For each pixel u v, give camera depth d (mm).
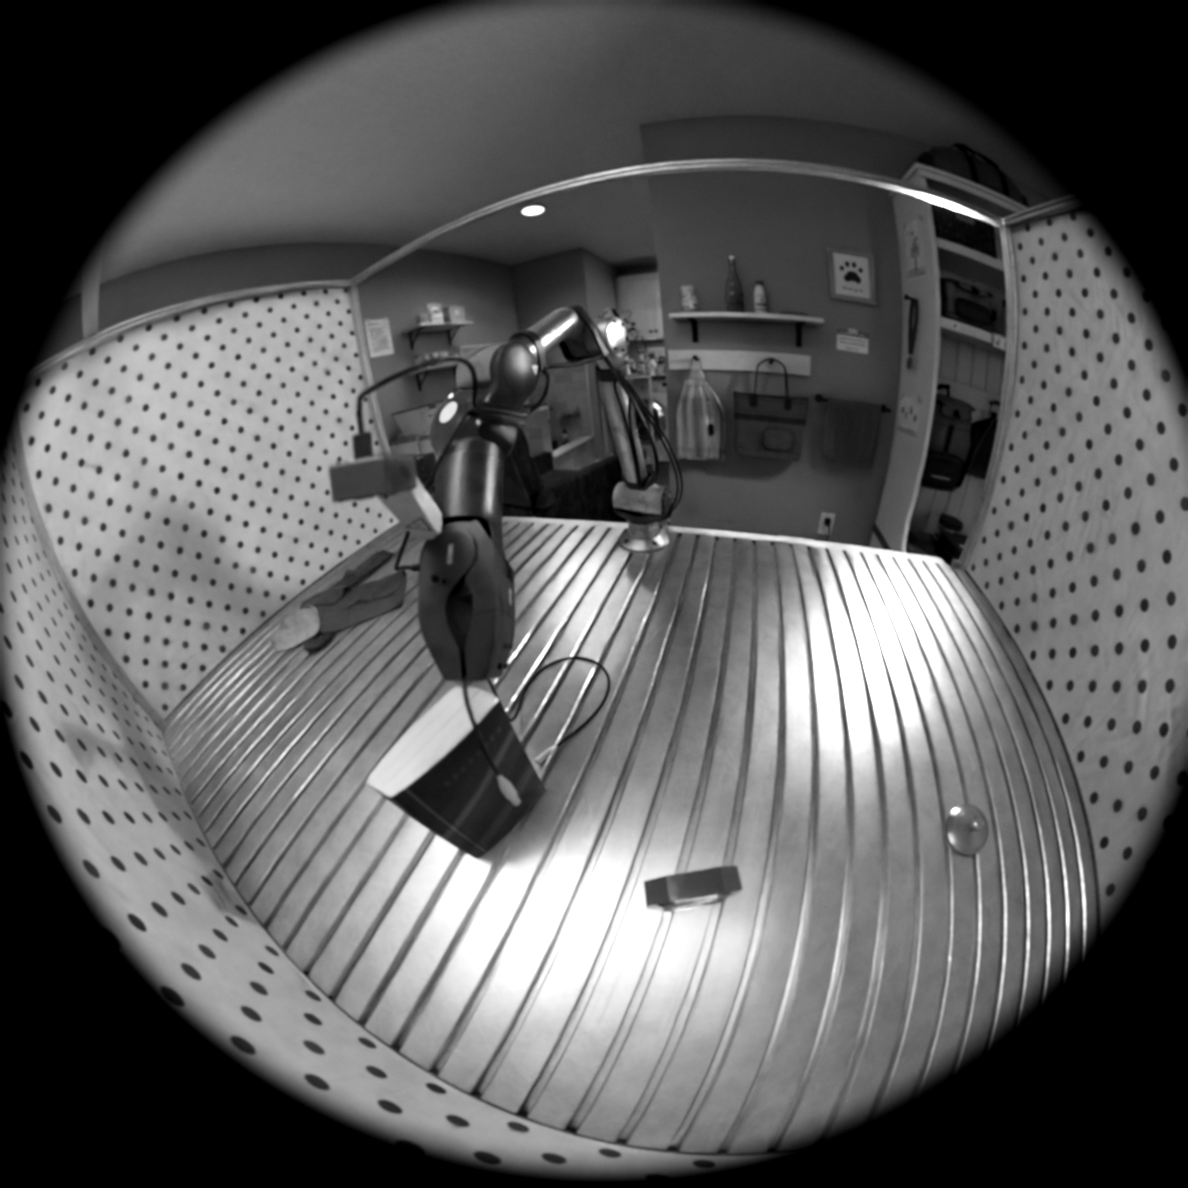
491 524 299
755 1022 122
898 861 213
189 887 100
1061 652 262
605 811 329
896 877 200
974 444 961
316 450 746
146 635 347
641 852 296
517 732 422
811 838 275
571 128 717
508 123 618
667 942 206
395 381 2064
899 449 1141
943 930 128
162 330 235
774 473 1529
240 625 593
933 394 812
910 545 1166
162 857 96
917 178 357
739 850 274
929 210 416
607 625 582
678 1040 121
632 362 3663
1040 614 327
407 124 448
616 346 462
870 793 288
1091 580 208
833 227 790
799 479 1497
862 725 363
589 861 292
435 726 235
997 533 469
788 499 1570
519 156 902
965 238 418
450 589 263
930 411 849
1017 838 162
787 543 751
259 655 565
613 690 469
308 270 1135
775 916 209
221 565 537
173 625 417
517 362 315
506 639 299
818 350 1145
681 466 1681
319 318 616
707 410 1417
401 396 2152
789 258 955
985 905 122
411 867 272
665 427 3564
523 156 908
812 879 232
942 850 201
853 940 163
